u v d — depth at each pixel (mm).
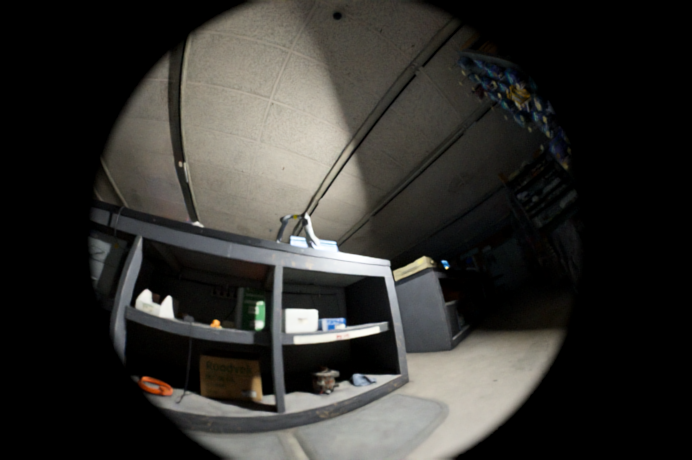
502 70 385
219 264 991
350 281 1576
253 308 764
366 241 4459
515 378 295
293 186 2556
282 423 396
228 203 2650
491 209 3534
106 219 308
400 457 183
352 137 1906
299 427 408
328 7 548
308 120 1648
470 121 1501
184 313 763
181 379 458
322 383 692
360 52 981
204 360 504
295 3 475
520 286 3701
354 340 1411
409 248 5083
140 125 891
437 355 1183
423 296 1690
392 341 1038
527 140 1493
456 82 1113
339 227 3738
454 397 430
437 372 805
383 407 536
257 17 521
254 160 2009
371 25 715
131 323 495
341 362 1291
